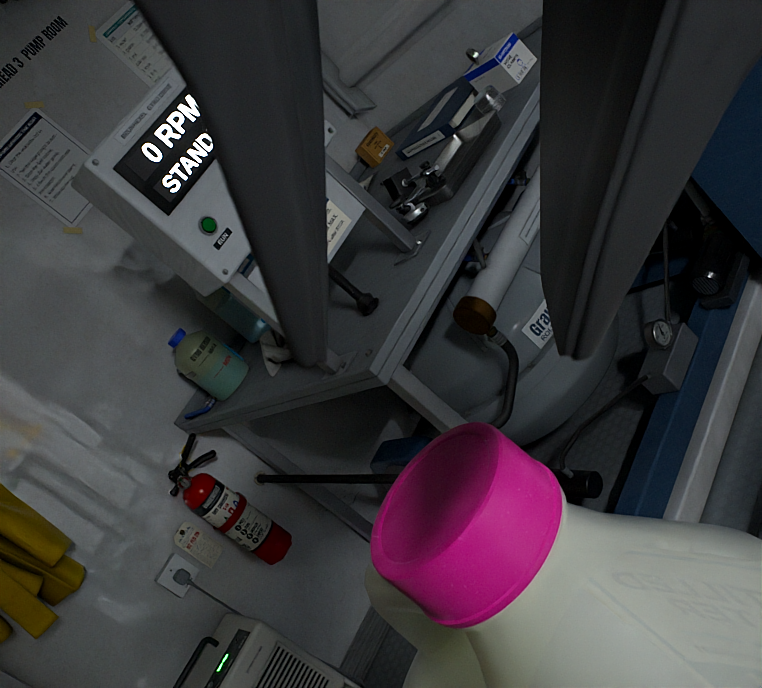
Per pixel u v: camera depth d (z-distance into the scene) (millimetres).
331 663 2365
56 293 2141
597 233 64
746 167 1750
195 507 2147
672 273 2390
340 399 2529
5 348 2054
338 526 2451
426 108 2537
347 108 2620
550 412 1992
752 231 1878
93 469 2115
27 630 1838
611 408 2339
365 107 2626
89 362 2155
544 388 1951
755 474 1785
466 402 1991
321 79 78
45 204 2164
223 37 51
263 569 2307
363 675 2408
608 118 60
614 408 2328
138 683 2083
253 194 59
